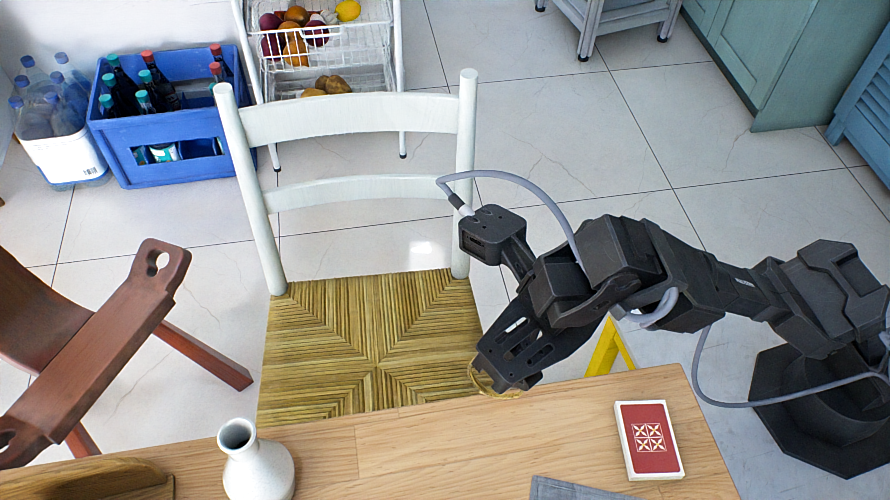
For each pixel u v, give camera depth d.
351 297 1.199
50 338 1.199
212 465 0.709
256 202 1.041
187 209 1.922
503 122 2.198
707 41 2.465
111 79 1.811
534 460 0.721
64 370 1.150
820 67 2.015
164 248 1.276
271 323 1.160
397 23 1.697
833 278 0.625
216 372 1.473
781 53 1.966
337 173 2.030
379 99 0.973
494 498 0.695
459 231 0.552
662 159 2.107
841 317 0.611
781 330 0.600
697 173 2.071
